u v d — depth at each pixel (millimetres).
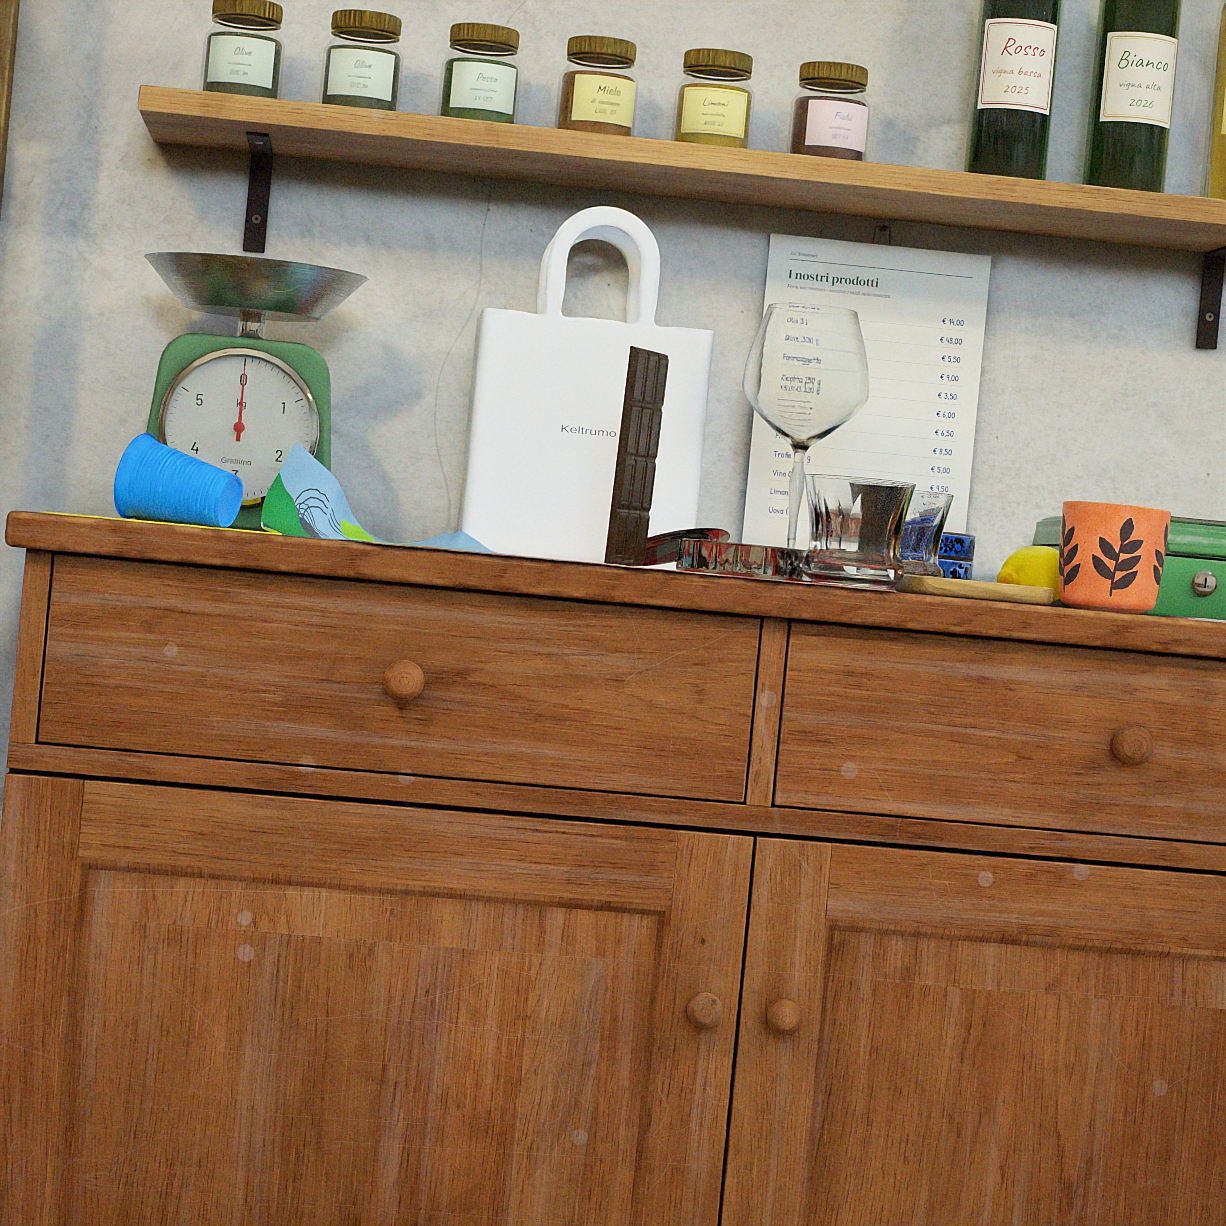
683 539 2342
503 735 2258
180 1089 2243
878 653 2283
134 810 2234
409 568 2230
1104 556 2319
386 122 2468
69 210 2645
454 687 2254
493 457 2517
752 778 2277
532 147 2480
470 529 2516
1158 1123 2313
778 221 2703
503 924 2267
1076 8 2725
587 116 2544
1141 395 2740
